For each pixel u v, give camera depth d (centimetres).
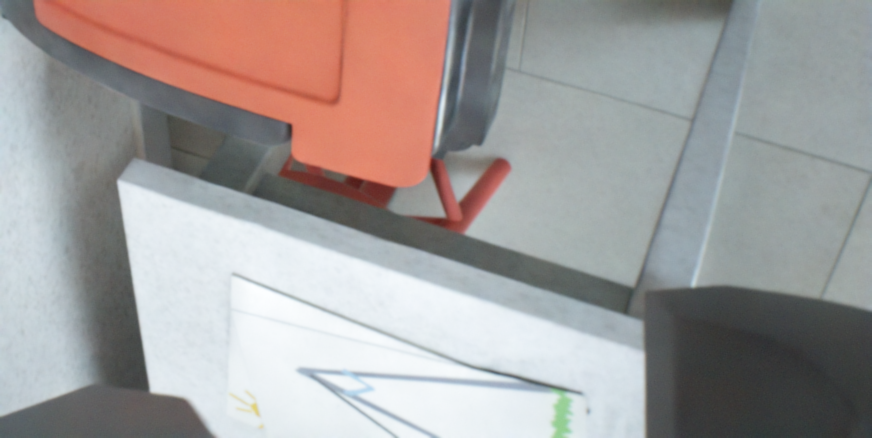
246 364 110.9
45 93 145.6
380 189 130.6
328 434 112.2
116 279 178.3
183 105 92.0
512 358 94.0
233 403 116.5
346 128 86.0
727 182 136.9
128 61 92.1
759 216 137.6
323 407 109.7
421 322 96.3
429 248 101.7
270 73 86.5
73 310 168.4
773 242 139.0
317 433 113.0
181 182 102.2
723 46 114.7
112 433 13.5
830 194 130.7
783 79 124.7
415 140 84.4
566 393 92.7
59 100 149.1
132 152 171.3
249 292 103.7
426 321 96.0
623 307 95.7
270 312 104.2
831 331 12.6
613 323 88.8
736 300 15.2
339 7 80.0
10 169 143.3
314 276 98.9
